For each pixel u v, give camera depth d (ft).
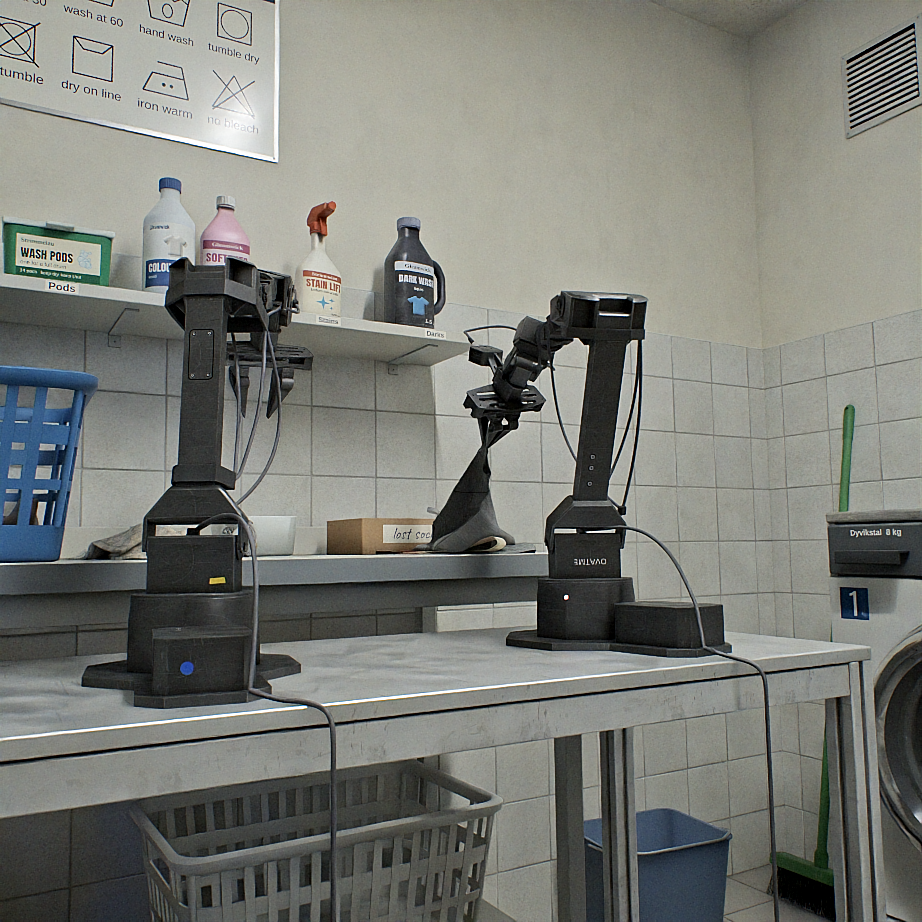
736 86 8.879
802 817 8.085
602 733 4.607
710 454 8.186
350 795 5.601
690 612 3.157
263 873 5.224
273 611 4.016
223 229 5.562
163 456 5.665
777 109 8.660
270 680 2.722
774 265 8.623
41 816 5.128
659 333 7.994
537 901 6.791
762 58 8.849
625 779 4.552
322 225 5.804
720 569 8.116
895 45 7.500
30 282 4.619
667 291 8.126
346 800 5.580
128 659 2.747
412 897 4.581
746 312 8.649
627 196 7.978
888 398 7.485
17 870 5.041
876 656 5.265
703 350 8.264
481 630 4.252
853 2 7.951
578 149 7.730
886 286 7.564
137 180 5.762
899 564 5.144
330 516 6.212
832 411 7.962
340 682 2.661
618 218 7.897
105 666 2.887
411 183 6.826
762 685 3.090
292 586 4.072
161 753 2.092
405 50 6.909
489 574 4.464
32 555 3.840
